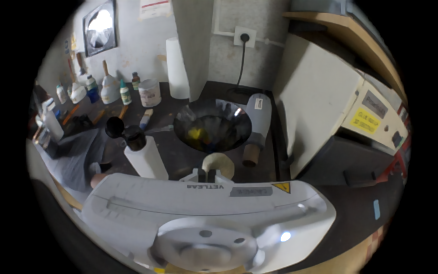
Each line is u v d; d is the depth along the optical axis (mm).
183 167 340
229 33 462
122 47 463
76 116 427
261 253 59
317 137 236
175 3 151
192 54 335
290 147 358
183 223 60
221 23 444
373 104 124
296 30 335
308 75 275
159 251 63
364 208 246
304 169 273
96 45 447
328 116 202
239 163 360
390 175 320
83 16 229
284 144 413
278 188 114
